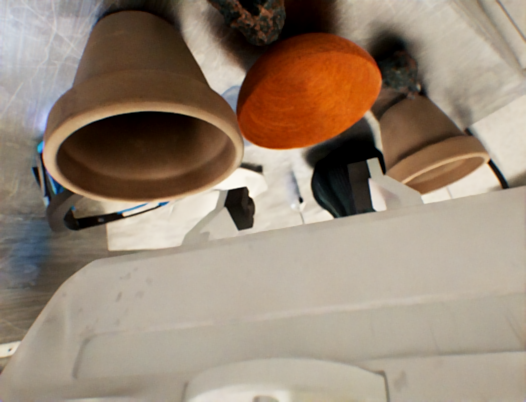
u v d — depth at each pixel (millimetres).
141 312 118
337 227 119
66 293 135
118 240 585
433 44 320
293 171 505
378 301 94
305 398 74
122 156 244
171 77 170
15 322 381
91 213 464
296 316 101
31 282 406
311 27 264
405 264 100
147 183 253
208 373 82
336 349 90
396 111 392
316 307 98
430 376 76
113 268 141
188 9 225
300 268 111
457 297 89
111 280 135
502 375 72
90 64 185
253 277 114
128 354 109
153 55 187
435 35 309
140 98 157
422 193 437
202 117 175
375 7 262
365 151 462
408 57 301
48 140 165
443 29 304
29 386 102
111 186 235
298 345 94
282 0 217
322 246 115
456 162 415
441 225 106
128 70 164
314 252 114
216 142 243
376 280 99
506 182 504
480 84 409
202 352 101
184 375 95
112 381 100
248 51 271
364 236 112
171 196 255
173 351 105
